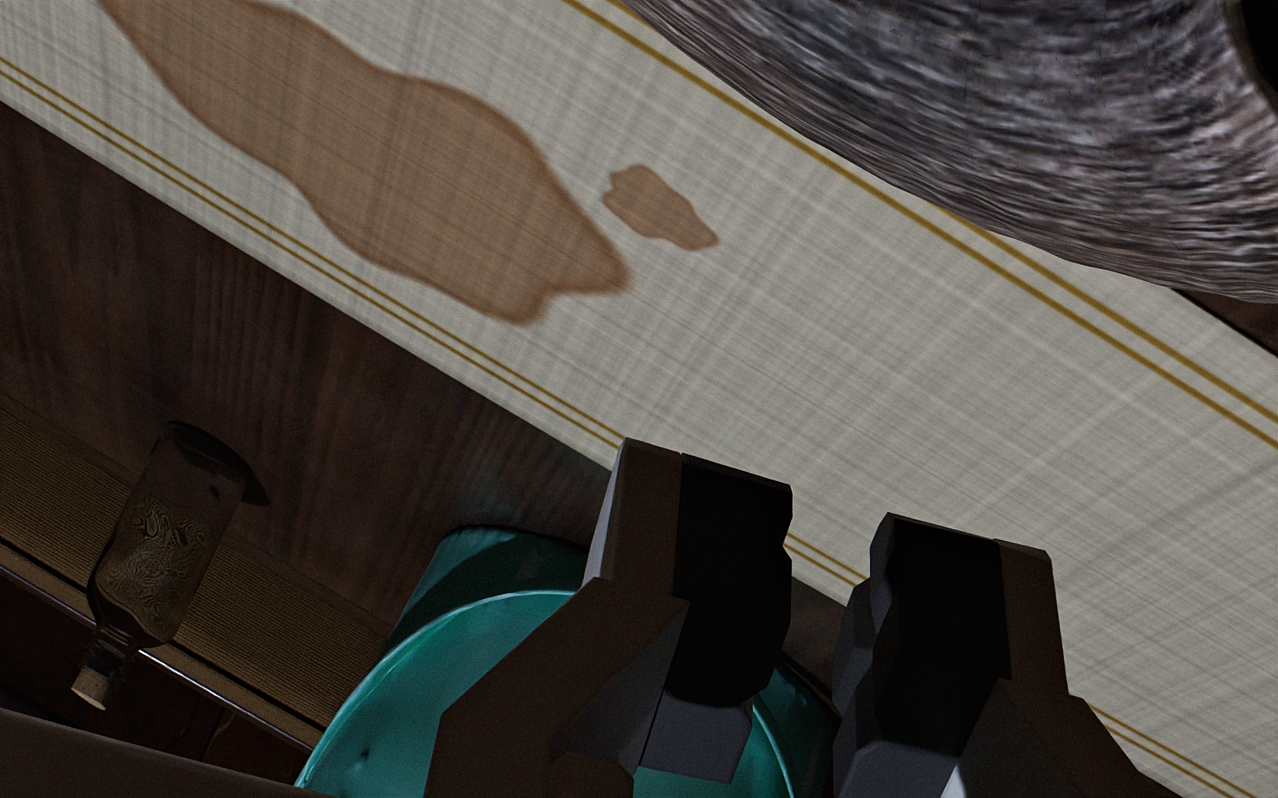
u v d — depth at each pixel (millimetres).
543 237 458
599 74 389
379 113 436
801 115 289
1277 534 452
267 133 465
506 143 427
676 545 146
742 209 414
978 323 419
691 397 504
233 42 432
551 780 123
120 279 594
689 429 521
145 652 894
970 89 265
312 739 902
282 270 532
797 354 462
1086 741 148
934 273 408
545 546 637
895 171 291
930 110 270
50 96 493
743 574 146
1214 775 598
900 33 267
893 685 150
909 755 155
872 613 160
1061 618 538
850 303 432
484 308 504
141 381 673
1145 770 615
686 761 152
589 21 373
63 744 100
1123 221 267
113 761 100
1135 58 247
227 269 551
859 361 454
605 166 420
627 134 405
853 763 154
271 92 446
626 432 538
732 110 382
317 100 441
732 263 436
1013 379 435
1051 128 260
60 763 98
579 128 410
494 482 616
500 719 124
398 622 660
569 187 433
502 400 551
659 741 150
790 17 271
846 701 164
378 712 619
